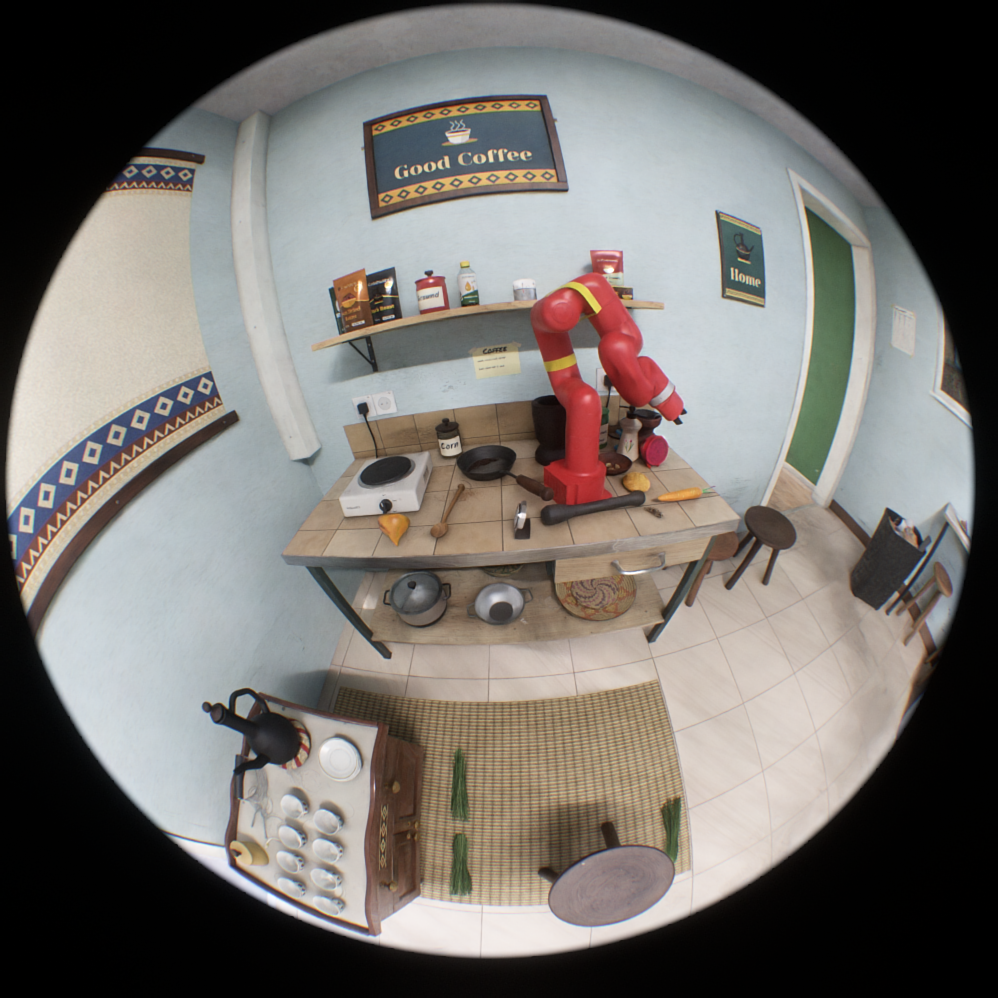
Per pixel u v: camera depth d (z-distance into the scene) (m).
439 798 0.522
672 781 0.436
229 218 0.419
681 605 1.043
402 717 0.796
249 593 0.676
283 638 0.772
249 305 0.637
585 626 0.886
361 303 0.635
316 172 0.456
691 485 0.667
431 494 0.790
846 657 0.409
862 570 0.586
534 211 0.602
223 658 0.488
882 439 0.613
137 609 0.264
